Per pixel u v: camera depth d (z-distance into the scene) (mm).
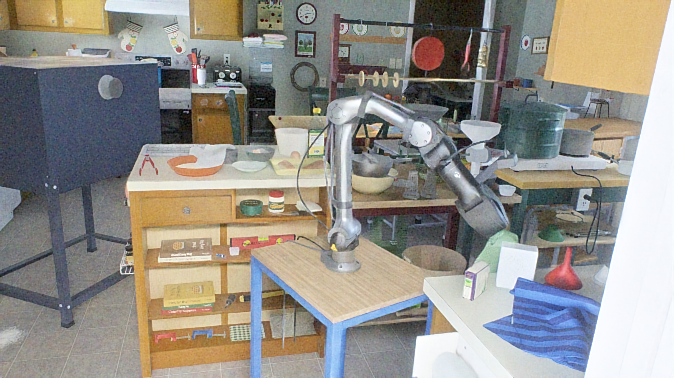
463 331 1130
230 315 2485
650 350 538
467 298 1220
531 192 2583
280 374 2345
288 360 2448
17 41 5091
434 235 4108
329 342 1258
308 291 1346
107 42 5297
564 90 5727
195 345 2313
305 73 5909
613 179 2652
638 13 660
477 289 1222
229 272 2416
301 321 2488
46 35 5139
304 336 2428
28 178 2419
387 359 2497
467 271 1206
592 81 740
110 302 2866
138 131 2884
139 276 2128
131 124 2823
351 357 2497
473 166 2391
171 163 2169
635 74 667
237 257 2235
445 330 1248
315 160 2395
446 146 1280
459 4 7665
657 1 632
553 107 2603
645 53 651
